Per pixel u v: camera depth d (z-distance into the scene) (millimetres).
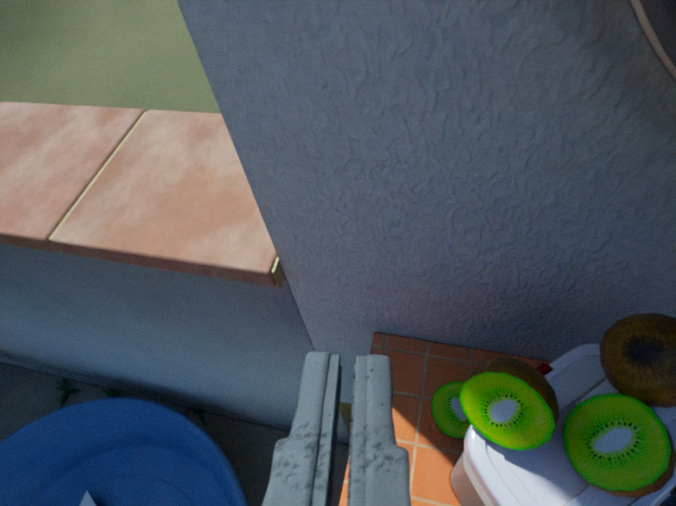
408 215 320
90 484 1219
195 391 1101
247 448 1258
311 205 336
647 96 204
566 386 281
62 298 695
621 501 241
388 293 427
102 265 537
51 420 1132
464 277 372
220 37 230
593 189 259
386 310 460
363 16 204
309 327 551
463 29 198
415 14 197
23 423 1369
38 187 516
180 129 555
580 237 297
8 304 810
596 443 237
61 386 1417
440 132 250
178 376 994
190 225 454
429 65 217
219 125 551
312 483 94
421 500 404
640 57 190
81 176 519
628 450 224
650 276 314
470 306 412
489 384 245
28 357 1284
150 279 539
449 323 452
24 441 1124
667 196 250
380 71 226
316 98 250
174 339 742
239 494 975
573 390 280
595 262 315
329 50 223
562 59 199
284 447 102
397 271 389
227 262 420
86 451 1234
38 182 521
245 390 952
